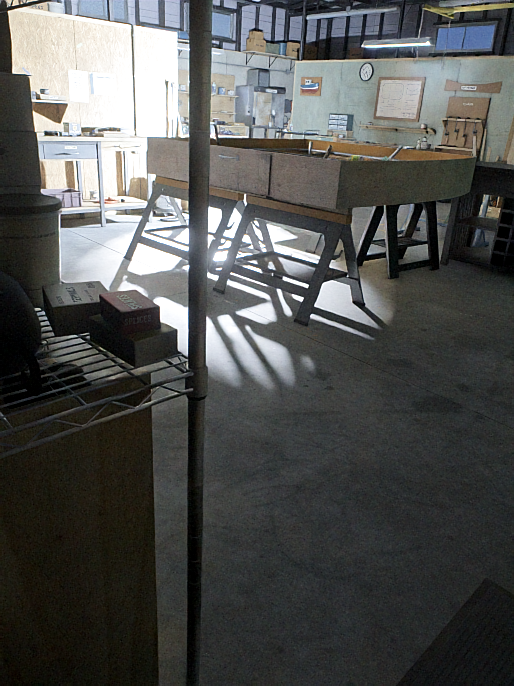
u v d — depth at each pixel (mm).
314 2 12102
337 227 3383
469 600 1522
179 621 1408
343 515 1817
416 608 1489
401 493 1942
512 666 1338
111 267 4353
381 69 9546
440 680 1294
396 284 4383
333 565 1613
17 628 806
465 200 5027
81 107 5698
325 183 3245
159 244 4393
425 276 4659
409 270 4813
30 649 837
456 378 2840
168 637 1364
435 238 4835
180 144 3988
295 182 3390
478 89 8386
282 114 12787
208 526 1733
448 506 1892
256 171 3575
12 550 755
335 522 1784
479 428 2388
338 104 10391
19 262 875
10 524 739
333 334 3307
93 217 6150
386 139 9789
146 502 902
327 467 2059
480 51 11092
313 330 3349
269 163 3470
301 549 1665
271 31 12604
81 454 780
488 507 1899
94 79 5691
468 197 5061
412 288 4306
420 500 1913
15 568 768
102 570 885
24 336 651
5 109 915
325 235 3427
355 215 7303
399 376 2822
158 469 1987
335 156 5314
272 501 1862
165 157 4135
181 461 2040
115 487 845
